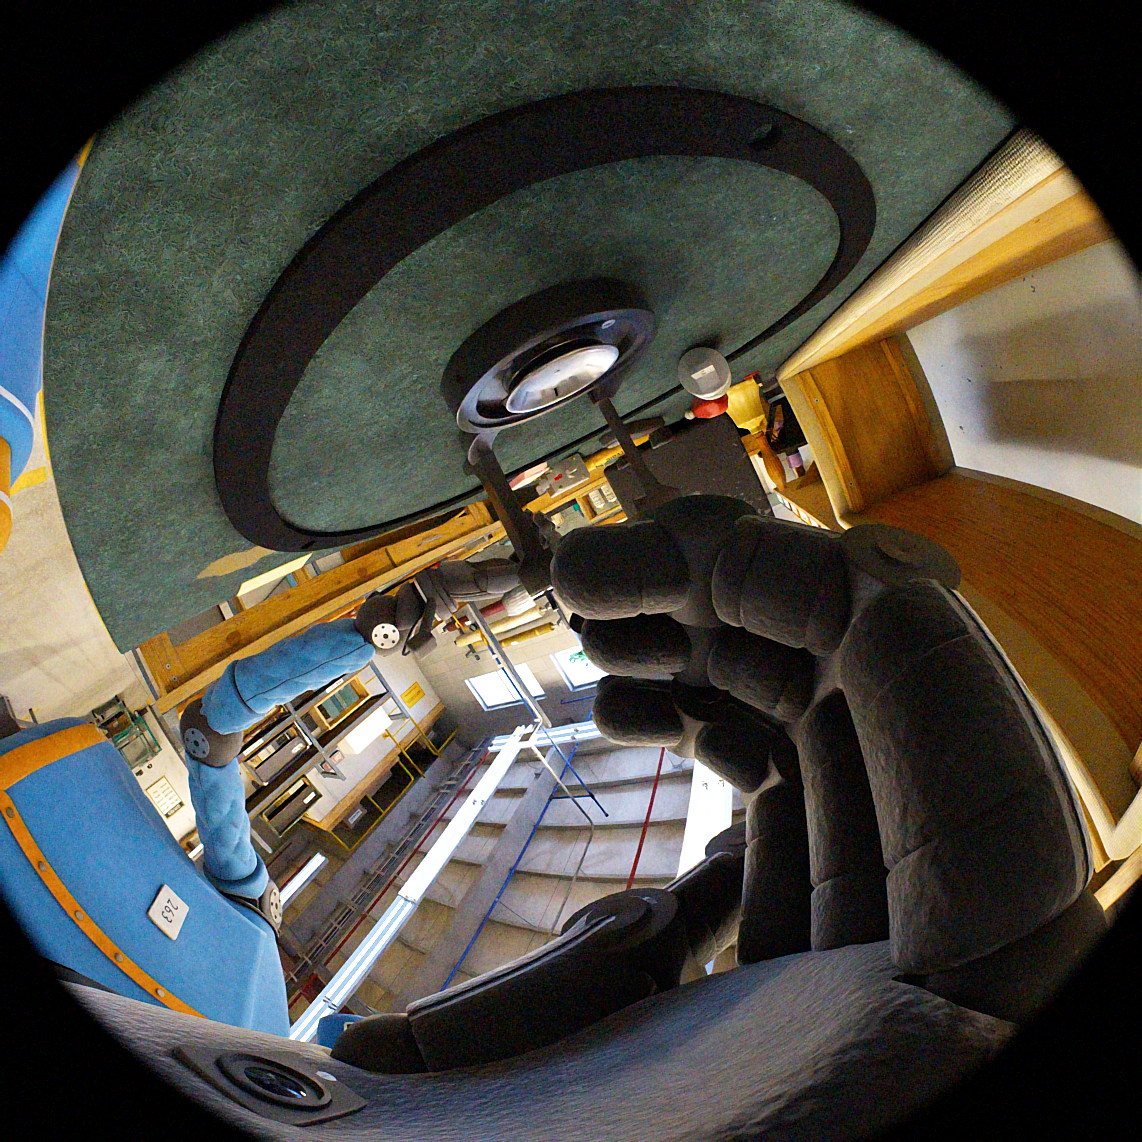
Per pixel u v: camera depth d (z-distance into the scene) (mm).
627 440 179
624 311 76
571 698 4760
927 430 332
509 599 186
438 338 70
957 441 359
